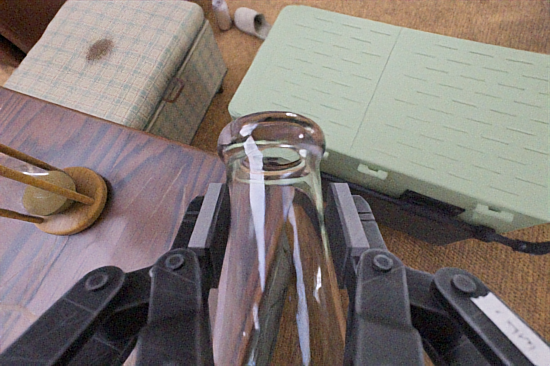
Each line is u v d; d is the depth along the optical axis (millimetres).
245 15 1326
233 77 1300
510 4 1259
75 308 70
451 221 639
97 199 221
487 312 68
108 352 80
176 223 217
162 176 231
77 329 66
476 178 556
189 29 893
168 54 853
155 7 902
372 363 55
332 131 621
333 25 715
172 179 230
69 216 218
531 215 527
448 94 620
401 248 987
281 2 1413
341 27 710
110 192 232
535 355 61
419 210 649
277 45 714
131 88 809
